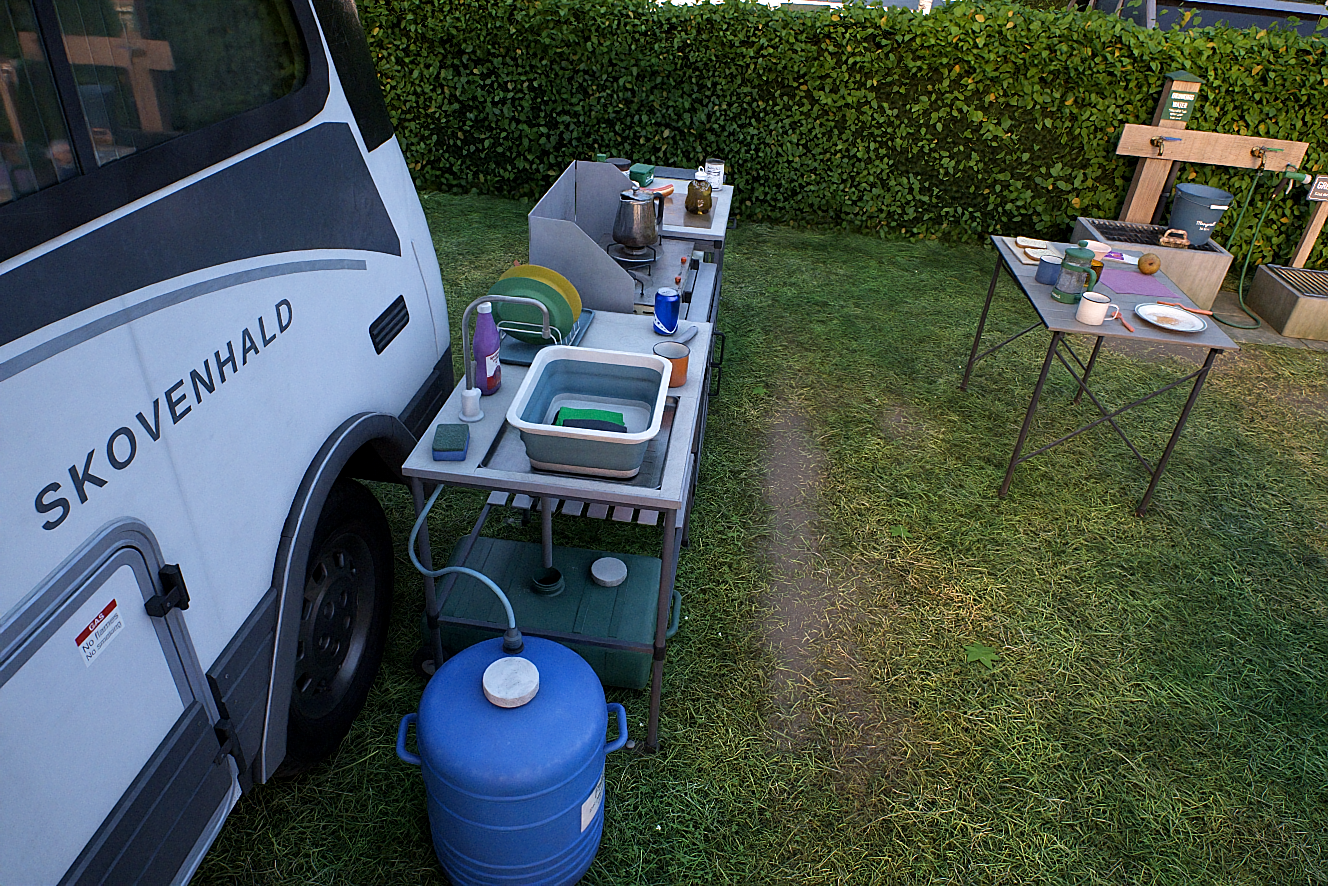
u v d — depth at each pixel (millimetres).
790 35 4770
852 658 2367
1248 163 4526
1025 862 1871
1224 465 3340
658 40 4874
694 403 1952
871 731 2160
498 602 2200
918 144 4983
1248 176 4877
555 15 4862
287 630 1505
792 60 4754
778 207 5264
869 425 3430
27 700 950
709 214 3076
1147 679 2347
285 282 1422
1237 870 1859
